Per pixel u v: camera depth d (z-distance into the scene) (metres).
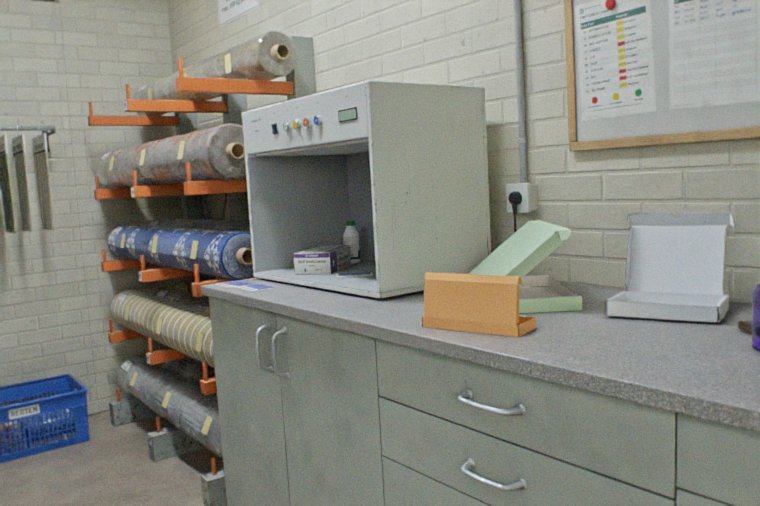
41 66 3.457
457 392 1.295
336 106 1.787
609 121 1.667
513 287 1.278
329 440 1.693
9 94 3.372
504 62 1.928
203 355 2.616
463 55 2.052
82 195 3.620
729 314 1.355
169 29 3.859
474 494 1.287
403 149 1.746
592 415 1.050
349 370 1.586
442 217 1.842
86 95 3.604
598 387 1.013
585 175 1.754
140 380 3.335
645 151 1.611
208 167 2.405
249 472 2.101
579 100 1.729
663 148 1.573
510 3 1.886
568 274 1.832
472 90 1.888
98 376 3.720
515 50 1.865
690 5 1.469
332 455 1.690
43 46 3.457
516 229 1.891
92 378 3.700
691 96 1.493
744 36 1.386
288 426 1.859
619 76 1.630
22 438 3.134
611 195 1.699
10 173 3.396
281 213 2.316
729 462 0.880
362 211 2.427
